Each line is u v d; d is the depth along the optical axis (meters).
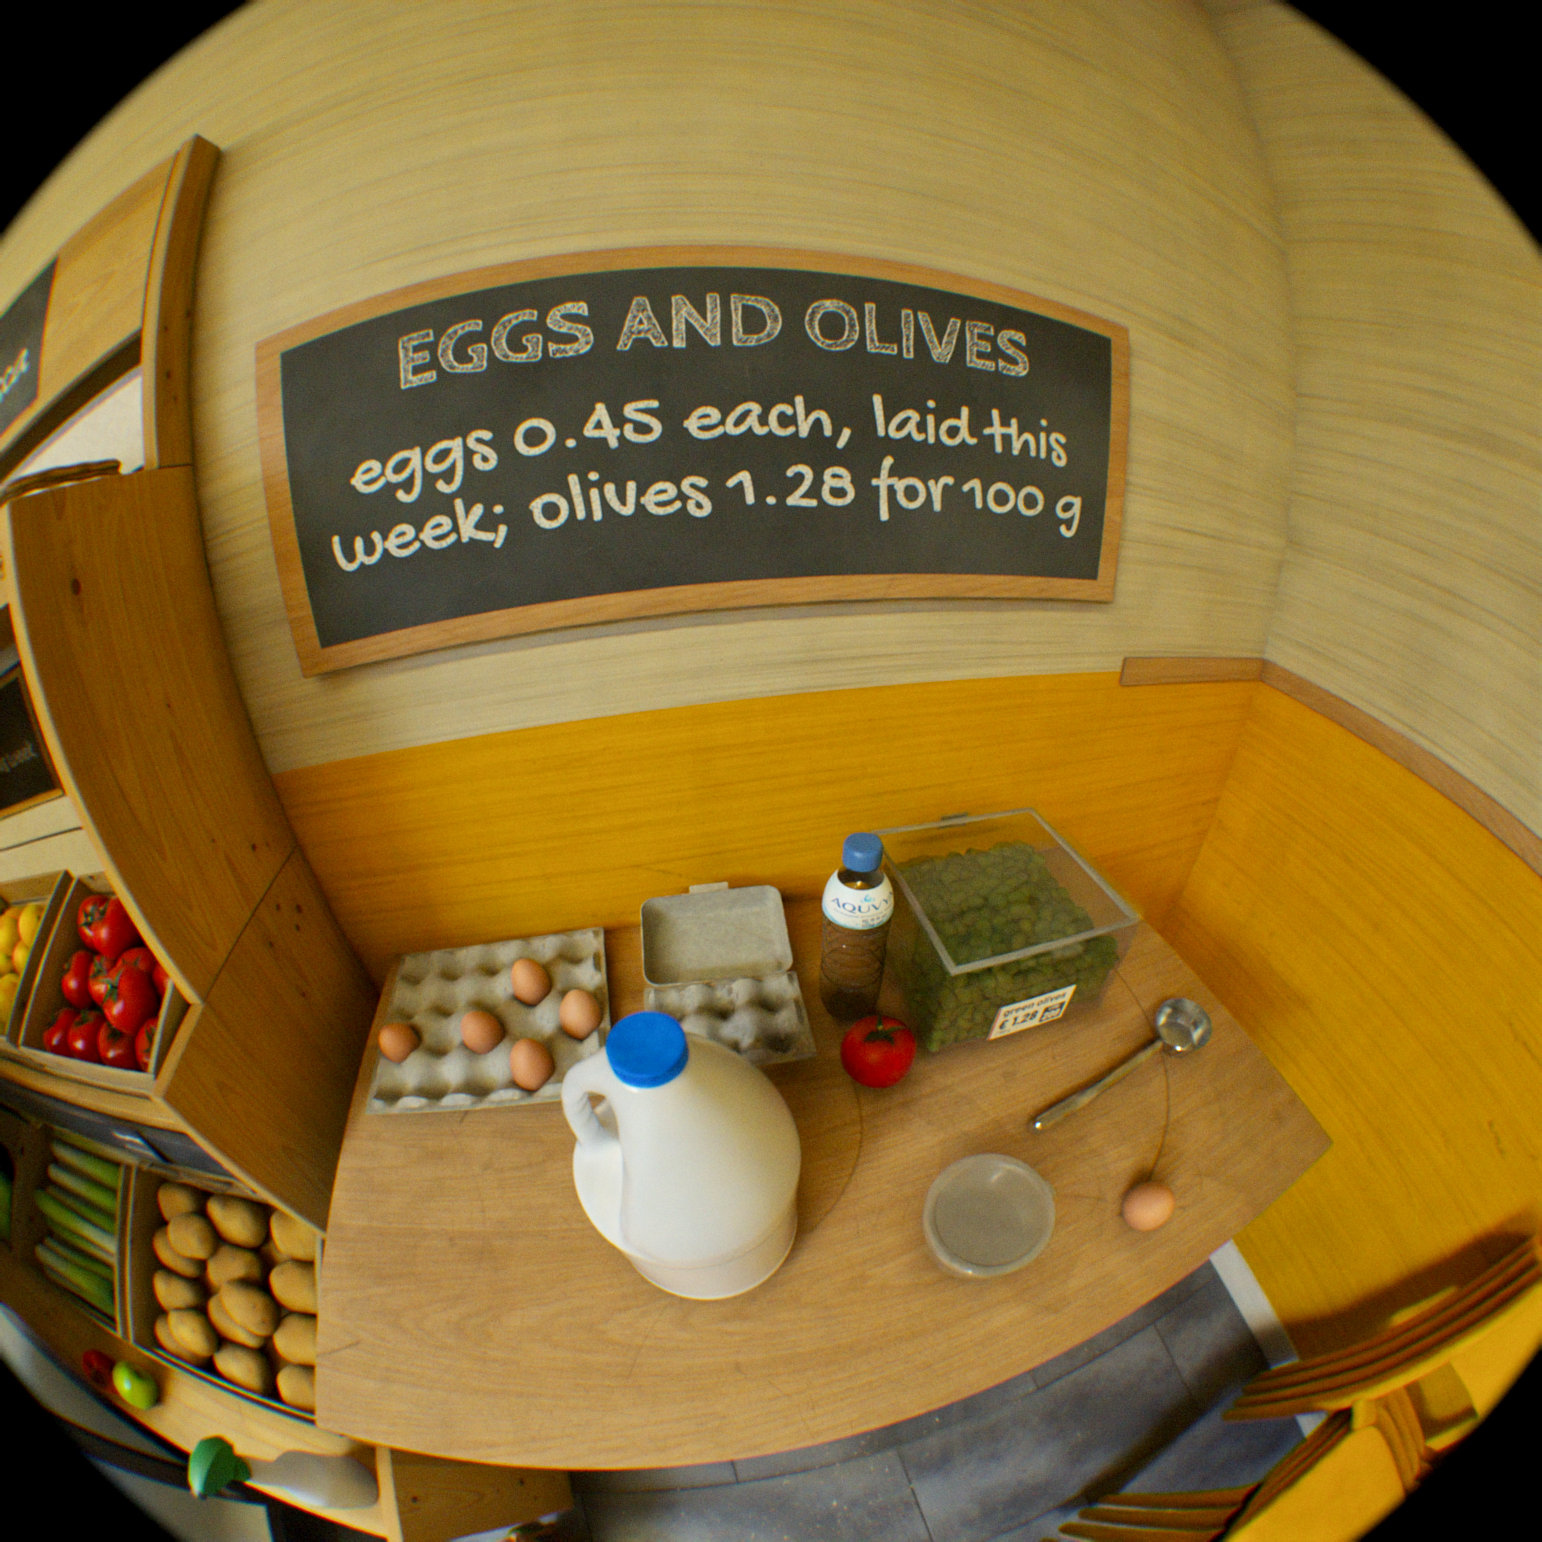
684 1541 0.396
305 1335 0.298
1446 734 0.404
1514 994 0.260
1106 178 0.320
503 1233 0.355
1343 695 0.585
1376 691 0.521
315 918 0.539
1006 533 0.524
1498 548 0.246
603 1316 0.304
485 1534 0.322
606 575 0.468
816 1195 0.400
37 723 0.309
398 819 0.555
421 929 0.631
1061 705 0.679
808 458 0.453
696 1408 0.244
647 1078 0.225
